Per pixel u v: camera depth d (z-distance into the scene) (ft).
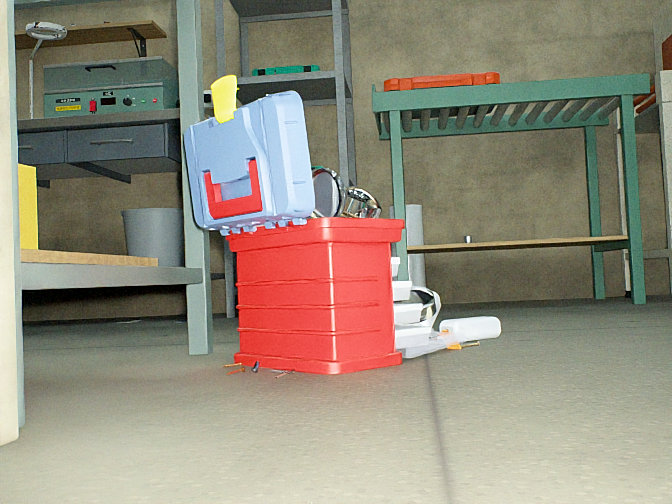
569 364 3.355
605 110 9.637
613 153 10.688
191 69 4.684
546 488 1.473
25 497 1.580
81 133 9.083
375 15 11.125
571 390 2.639
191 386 3.198
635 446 1.781
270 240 3.729
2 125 2.198
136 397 2.950
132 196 11.404
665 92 8.229
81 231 11.466
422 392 2.747
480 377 3.070
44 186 11.093
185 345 5.412
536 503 1.381
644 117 9.033
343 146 9.472
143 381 3.444
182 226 9.825
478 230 10.843
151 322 9.199
